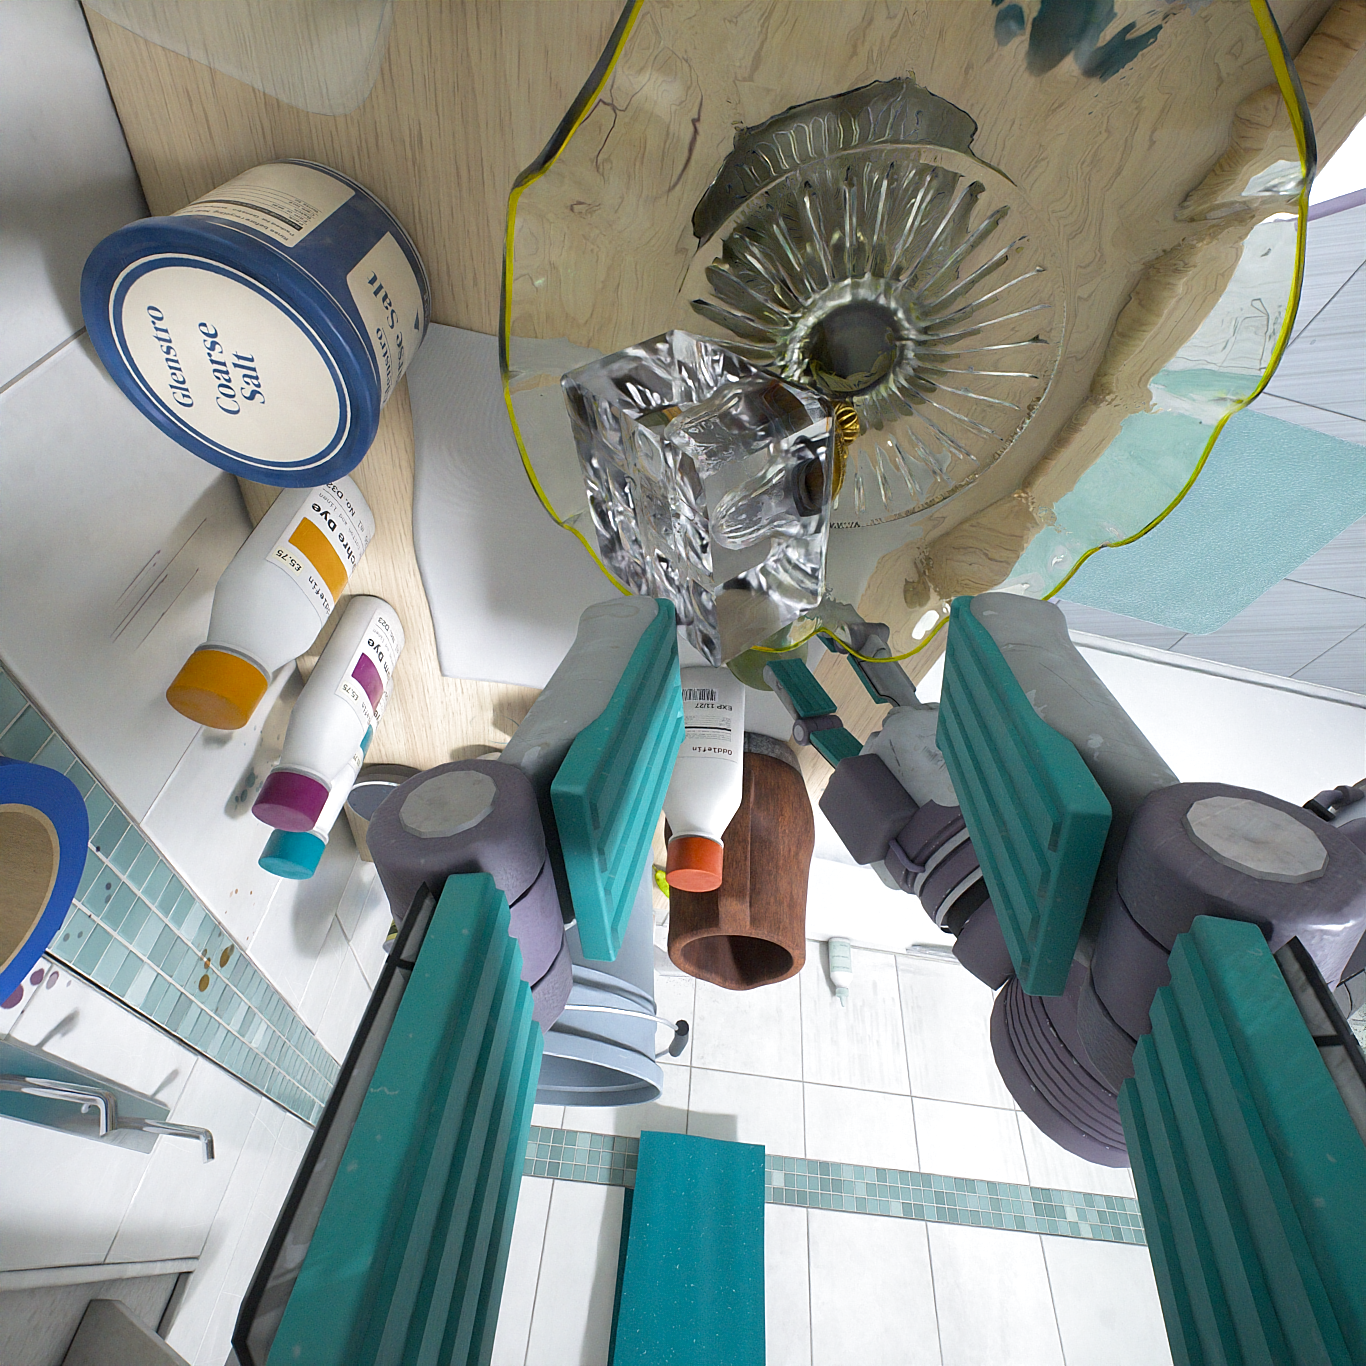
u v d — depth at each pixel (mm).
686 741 501
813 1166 1426
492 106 289
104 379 329
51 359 299
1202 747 1443
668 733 98
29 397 291
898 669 345
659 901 923
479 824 60
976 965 280
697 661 545
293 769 435
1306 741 1528
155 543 388
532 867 63
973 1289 1357
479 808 61
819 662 536
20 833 285
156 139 307
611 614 95
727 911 481
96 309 263
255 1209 775
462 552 477
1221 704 1544
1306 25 252
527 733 74
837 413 240
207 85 291
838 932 1678
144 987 465
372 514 459
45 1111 383
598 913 72
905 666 532
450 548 474
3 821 282
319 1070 916
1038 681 74
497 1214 52
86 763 371
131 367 281
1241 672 1677
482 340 363
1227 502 1329
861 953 1727
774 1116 1466
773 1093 1493
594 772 68
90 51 288
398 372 323
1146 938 54
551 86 282
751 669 457
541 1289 1223
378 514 459
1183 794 57
